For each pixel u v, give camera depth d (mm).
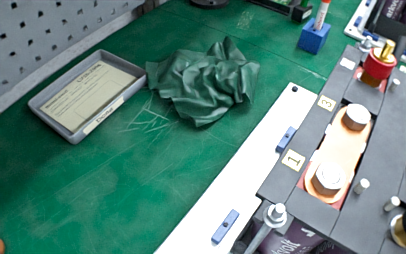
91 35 610
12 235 321
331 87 223
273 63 521
